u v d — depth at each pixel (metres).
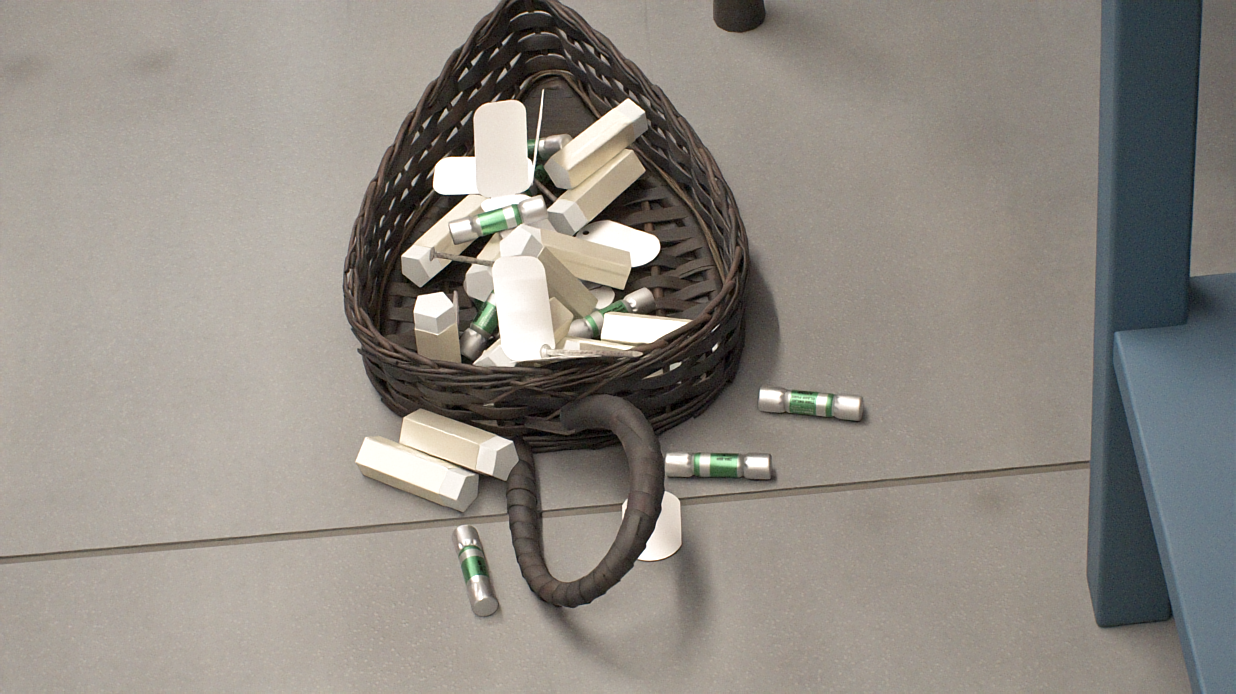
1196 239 1.668
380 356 1.566
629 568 1.443
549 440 1.574
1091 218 1.689
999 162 1.732
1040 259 1.667
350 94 1.831
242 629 1.509
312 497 1.575
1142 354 1.323
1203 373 1.311
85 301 1.708
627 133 1.710
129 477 1.597
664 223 1.716
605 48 1.744
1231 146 1.726
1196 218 1.681
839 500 1.542
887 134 1.759
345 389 1.635
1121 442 1.380
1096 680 1.438
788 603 1.492
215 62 1.867
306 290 1.698
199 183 1.779
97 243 1.745
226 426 1.621
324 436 1.609
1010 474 1.547
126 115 1.835
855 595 1.492
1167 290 1.321
